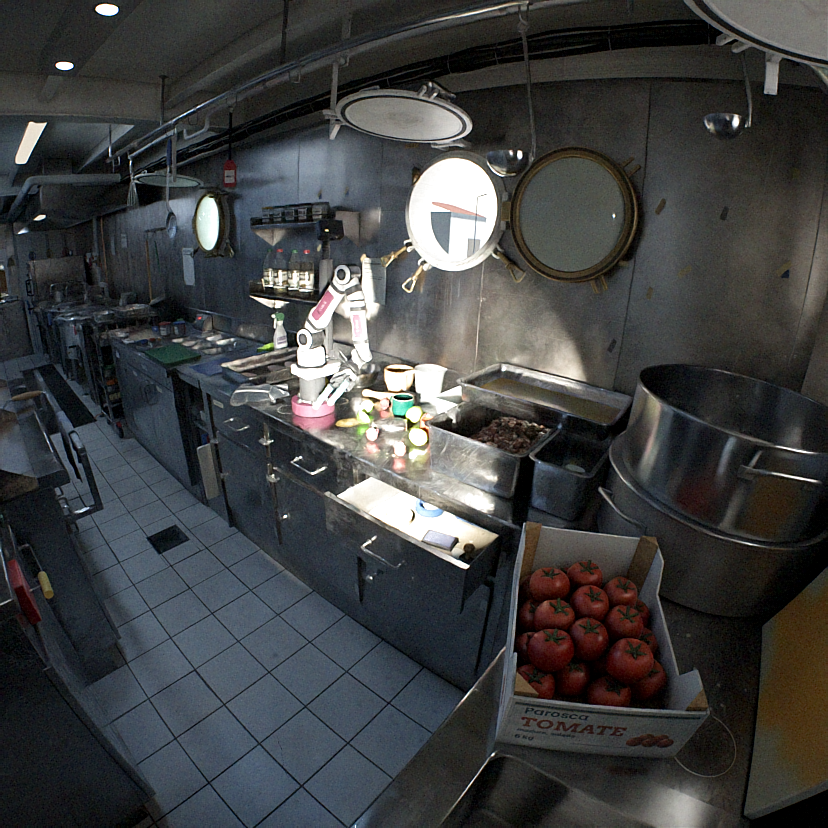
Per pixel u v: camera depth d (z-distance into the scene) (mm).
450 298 1743
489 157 872
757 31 443
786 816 367
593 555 843
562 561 864
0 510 955
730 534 704
